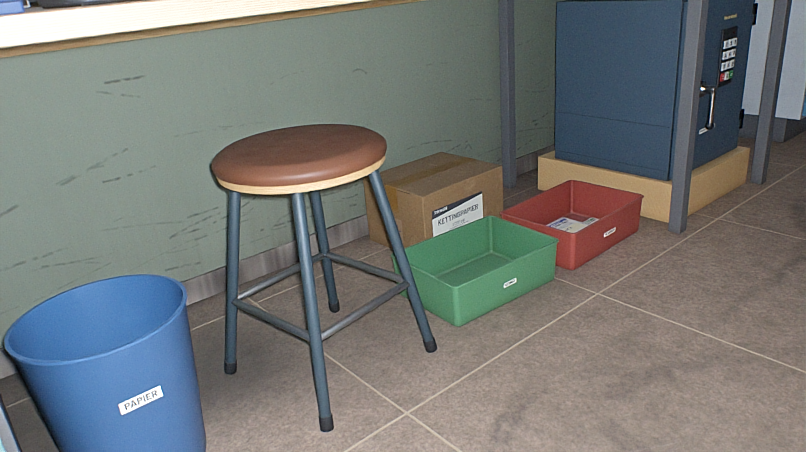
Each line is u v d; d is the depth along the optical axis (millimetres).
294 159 1040
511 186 2217
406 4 1834
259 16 1518
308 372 1297
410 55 1890
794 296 1411
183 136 1507
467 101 2092
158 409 957
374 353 1341
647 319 1375
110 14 663
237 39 1534
